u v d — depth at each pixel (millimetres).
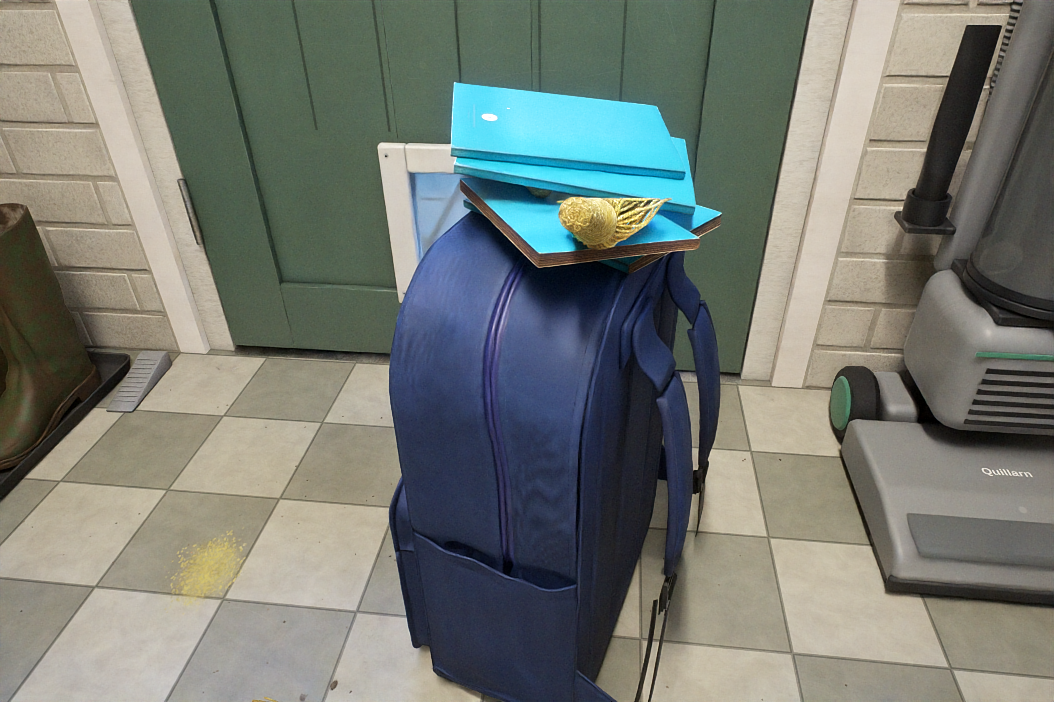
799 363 1051
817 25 807
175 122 964
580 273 461
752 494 893
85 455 971
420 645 707
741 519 859
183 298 1116
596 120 527
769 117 870
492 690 641
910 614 746
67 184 1021
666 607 577
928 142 853
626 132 519
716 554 815
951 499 780
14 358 972
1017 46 715
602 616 632
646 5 826
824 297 985
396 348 471
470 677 646
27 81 940
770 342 1050
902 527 760
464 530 535
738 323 1038
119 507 890
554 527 483
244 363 1150
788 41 819
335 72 912
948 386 790
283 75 922
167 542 841
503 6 845
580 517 474
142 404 1064
